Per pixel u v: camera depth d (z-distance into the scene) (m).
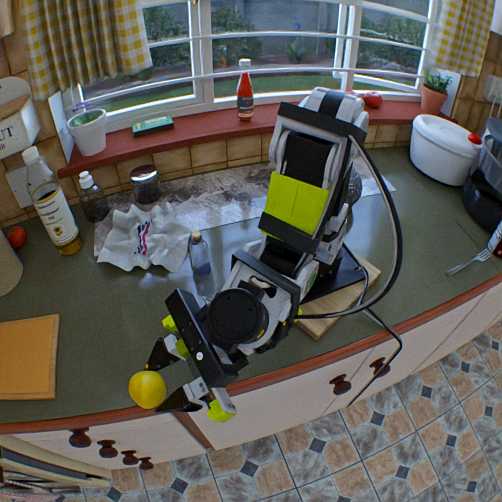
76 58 0.479
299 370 0.527
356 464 1.124
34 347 0.508
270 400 0.729
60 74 0.493
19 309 0.577
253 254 0.411
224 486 1.076
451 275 0.648
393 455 1.133
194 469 1.122
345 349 0.542
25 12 0.345
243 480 1.096
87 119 0.717
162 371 0.513
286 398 0.763
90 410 0.455
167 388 0.493
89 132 0.686
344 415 1.280
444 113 1.016
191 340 0.348
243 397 0.643
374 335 0.559
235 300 0.328
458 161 0.780
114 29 0.493
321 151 0.316
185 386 0.375
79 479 0.768
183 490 1.055
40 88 0.490
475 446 1.090
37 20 0.379
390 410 1.279
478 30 0.625
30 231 0.737
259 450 1.186
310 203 0.345
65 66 0.504
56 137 0.650
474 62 0.729
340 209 0.461
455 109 0.966
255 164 0.909
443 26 0.636
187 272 0.652
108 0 0.433
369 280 0.619
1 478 0.455
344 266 0.630
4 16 0.334
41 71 0.464
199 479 1.093
